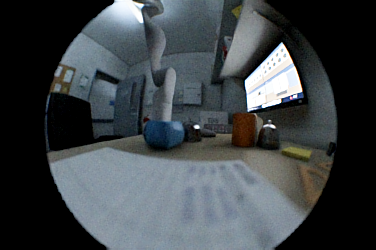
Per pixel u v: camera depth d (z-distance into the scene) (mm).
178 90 1880
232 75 698
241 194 53
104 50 860
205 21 788
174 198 54
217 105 1803
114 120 1871
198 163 125
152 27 181
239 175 85
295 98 154
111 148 139
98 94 1952
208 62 1771
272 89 286
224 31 447
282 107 238
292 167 64
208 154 170
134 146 186
